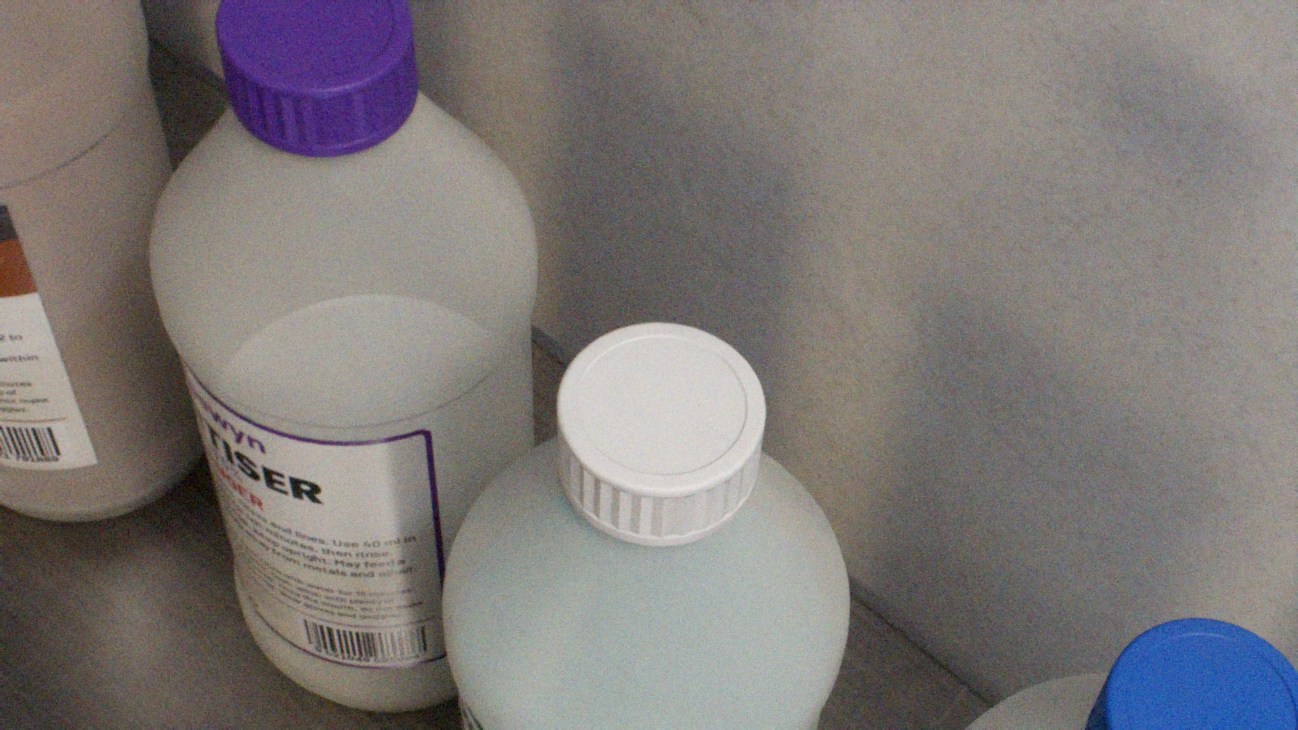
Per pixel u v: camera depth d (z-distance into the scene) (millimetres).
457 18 596
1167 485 519
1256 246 443
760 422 389
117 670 604
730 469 382
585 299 656
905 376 565
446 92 628
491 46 594
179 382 600
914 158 500
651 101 559
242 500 519
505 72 598
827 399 599
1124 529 544
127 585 619
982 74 464
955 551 608
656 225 599
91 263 533
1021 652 621
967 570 610
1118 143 450
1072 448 535
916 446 584
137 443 600
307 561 529
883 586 651
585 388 387
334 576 533
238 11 422
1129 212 462
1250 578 522
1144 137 444
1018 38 449
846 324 567
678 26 528
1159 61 426
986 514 583
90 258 531
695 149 560
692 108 548
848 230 538
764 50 511
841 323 568
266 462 493
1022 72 455
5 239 509
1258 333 460
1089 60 439
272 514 515
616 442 382
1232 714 372
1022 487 563
